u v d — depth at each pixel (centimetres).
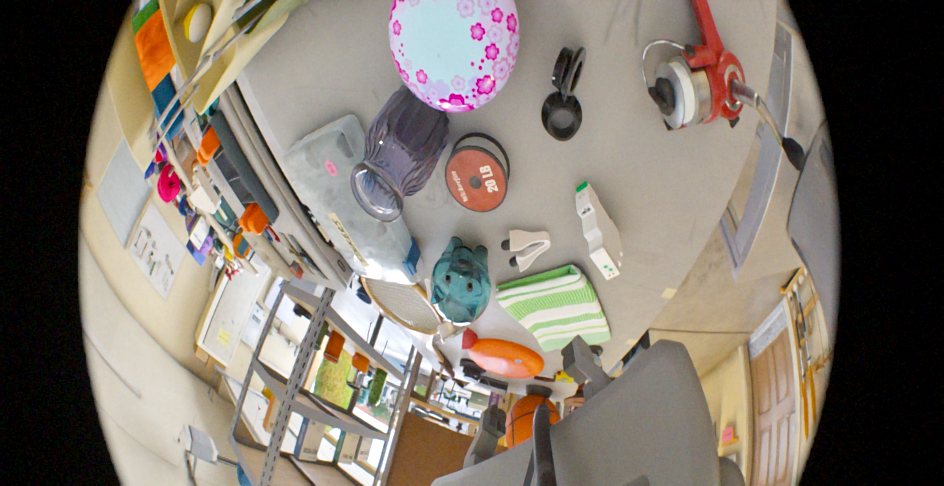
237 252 74.3
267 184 44.7
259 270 363.6
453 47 11.5
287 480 70.1
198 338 222.0
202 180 43.7
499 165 23.2
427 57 12.3
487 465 12.0
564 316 41.5
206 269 267.7
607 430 7.0
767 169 10.1
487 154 22.7
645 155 18.3
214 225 117.3
